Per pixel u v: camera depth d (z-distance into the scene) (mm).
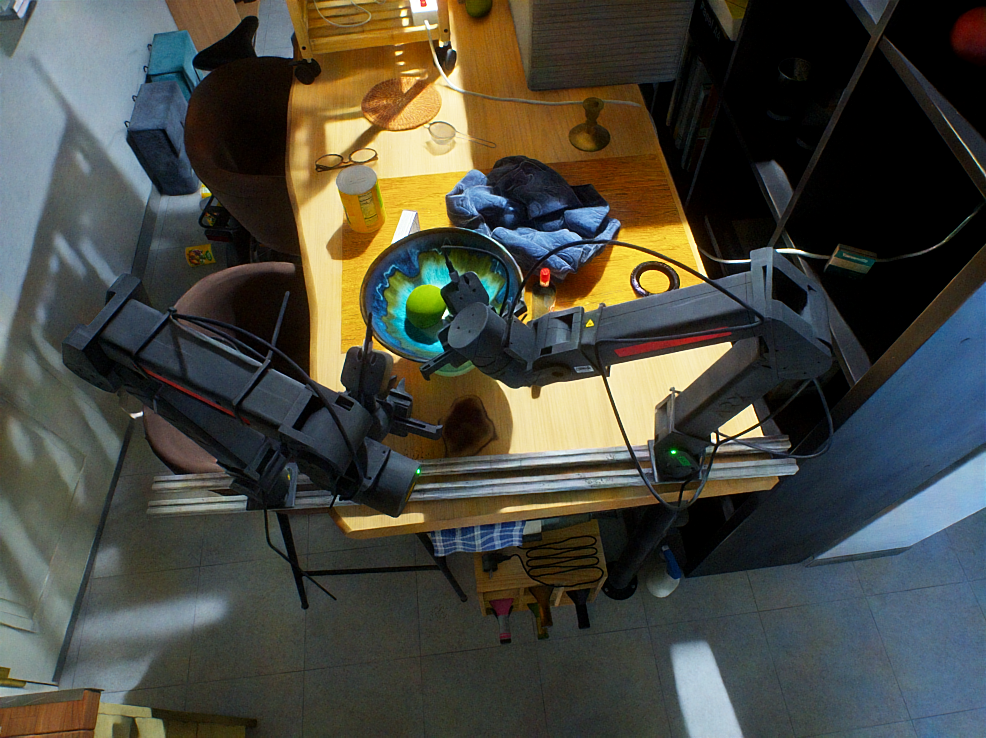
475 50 1538
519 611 1880
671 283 1168
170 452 1056
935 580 1906
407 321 1005
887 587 1898
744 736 1707
